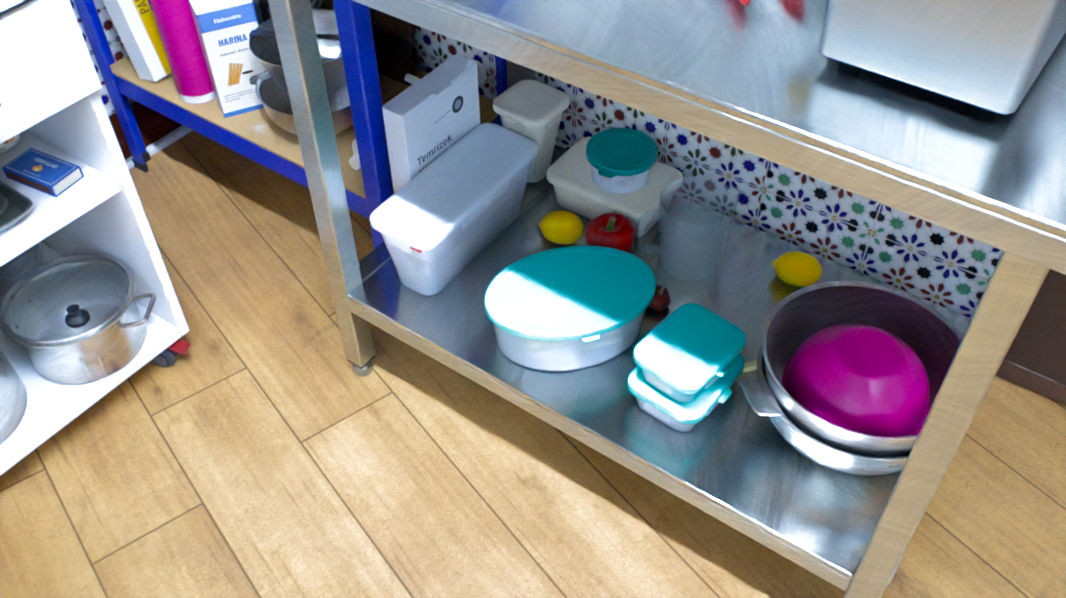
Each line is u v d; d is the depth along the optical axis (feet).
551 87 5.765
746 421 4.693
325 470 5.396
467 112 5.497
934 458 3.422
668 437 4.629
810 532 4.263
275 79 5.807
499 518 5.172
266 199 7.060
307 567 4.978
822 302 4.615
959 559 4.983
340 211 4.971
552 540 5.077
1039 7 2.610
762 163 5.502
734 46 3.228
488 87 6.480
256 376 5.879
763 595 4.851
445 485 5.321
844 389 4.162
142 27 6.373
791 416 4.193
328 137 4.656
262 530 5.132
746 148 3.047
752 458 4.541
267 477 5.366
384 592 4.877
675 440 4.616
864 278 5.381
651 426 4.676
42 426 5.277
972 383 3.126
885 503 4.364
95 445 5.527
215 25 5.873
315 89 4.443
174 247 6.702
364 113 5.193
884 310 4.597
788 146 2.948
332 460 5.443
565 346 5.043
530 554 5.021
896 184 2.803
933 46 2.847
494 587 4.892
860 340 4.283
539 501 5.245
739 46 3.227
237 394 5.782
